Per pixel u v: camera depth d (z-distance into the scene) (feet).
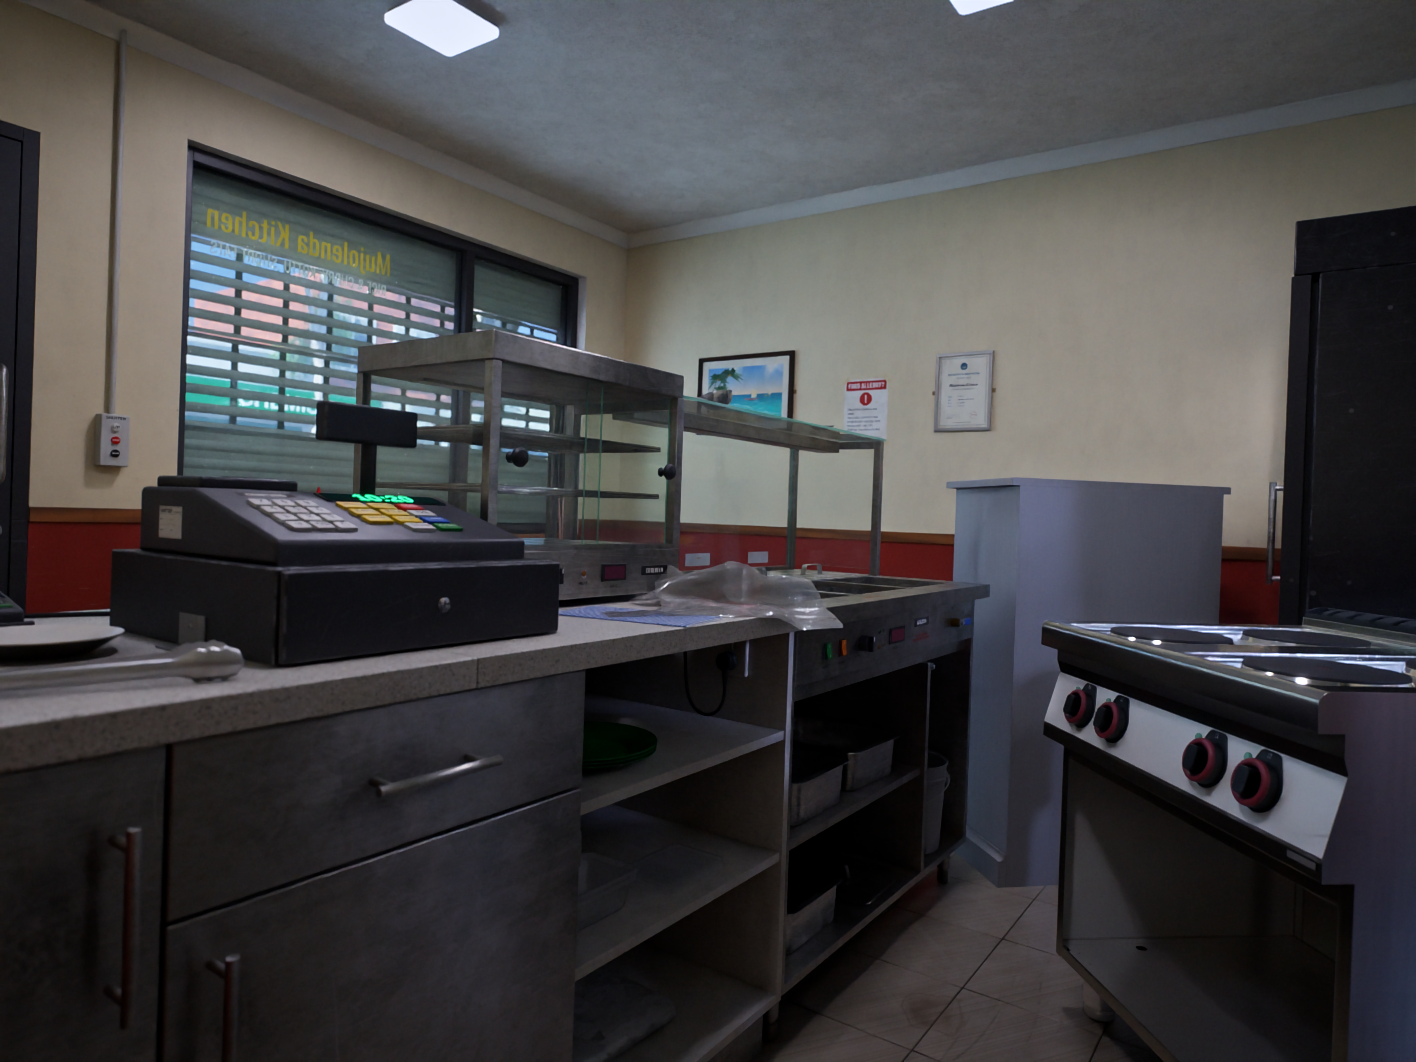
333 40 9.173
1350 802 3.947
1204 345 10.389
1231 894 6.713
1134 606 8.864
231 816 2.745
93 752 2.379
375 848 3.169
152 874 2.565
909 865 7.841
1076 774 6.571
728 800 5.958
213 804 2.700
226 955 2.747
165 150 9.367
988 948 7.391
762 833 5.802
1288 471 8.076
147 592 3.645
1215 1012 5.648
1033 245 11.524
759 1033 5.817
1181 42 8.645
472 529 4.123
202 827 2.675
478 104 10.521
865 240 12.886
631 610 5.139
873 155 11.591
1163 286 10.646
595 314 14.867
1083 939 6.583
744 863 5.520
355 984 3.120
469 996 3.544
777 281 13.725
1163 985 5.959
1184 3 8.004
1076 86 9.583
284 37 9.148
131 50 9.075
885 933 7.590
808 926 6.424
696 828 6.104
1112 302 10.969
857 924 6.741
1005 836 8.666
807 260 13.429
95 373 8.905
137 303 9.196
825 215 13.266
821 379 13.262
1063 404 11.281
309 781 2.954
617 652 4.127
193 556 3.564
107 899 2.471
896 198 12.599
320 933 3.004
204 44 9.347
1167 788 5.055
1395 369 7.645
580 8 8.426
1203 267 10.407
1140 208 10.804
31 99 8.399
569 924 4.006
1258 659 4.869
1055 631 6.326
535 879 3.823
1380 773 3.962
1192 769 4.740
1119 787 6.608
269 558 3.238
